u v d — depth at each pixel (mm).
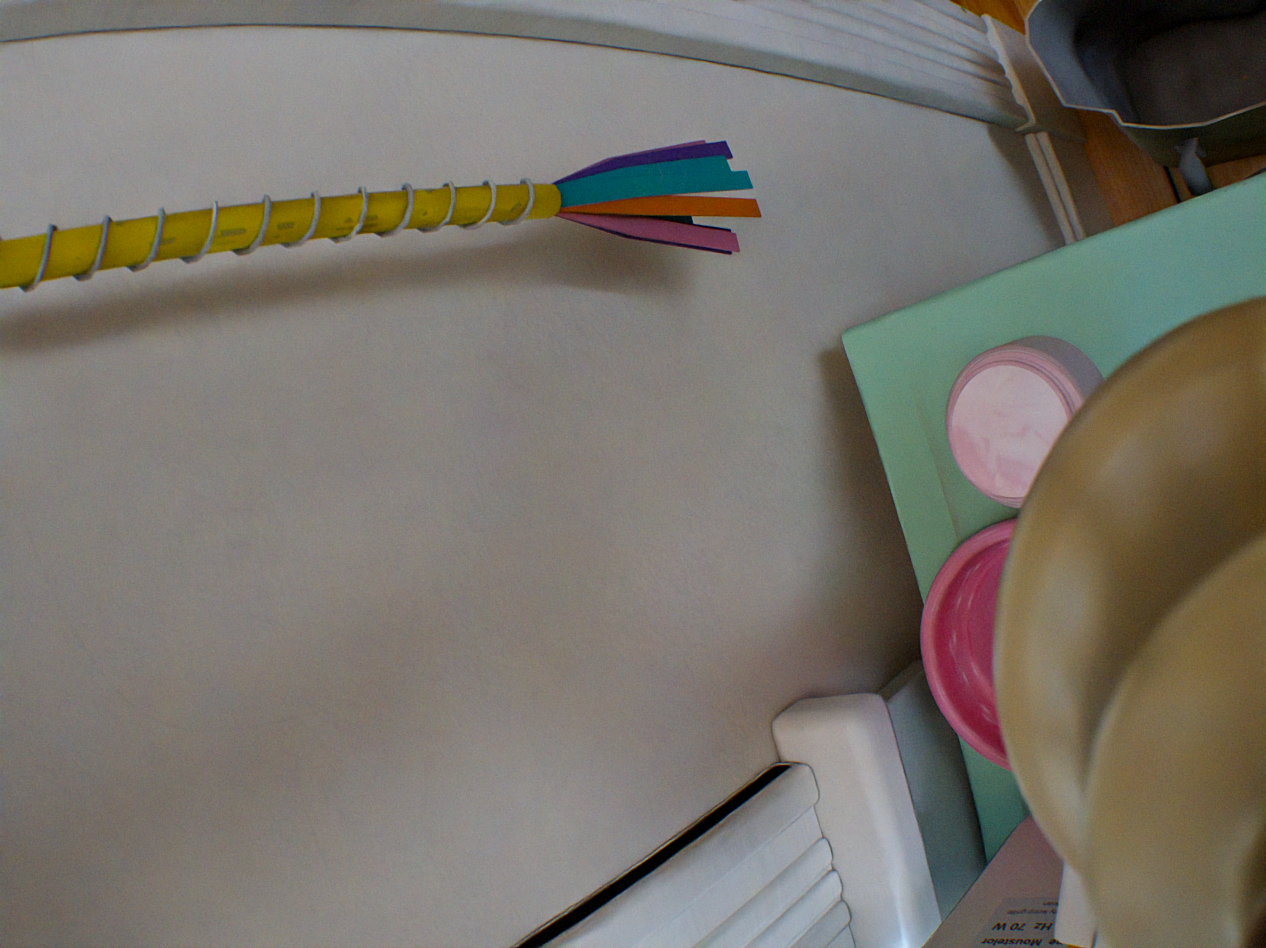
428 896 267
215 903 221
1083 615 86
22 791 191
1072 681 85
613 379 373
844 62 543
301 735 254
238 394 265
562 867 303
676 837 336
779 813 350
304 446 277
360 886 253
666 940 305
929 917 359
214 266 266
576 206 314
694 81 462
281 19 294
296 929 235
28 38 227
